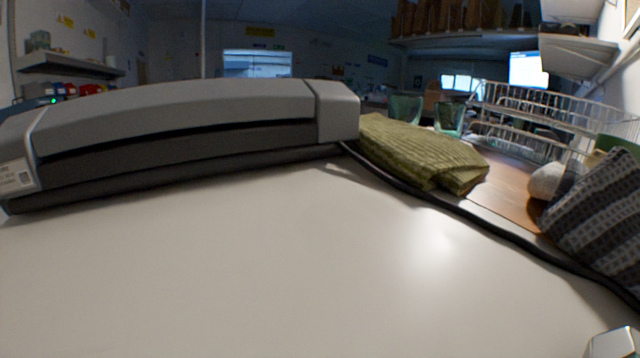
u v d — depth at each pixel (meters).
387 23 4.187
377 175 0.156
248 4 3.313
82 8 0.900
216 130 0.143
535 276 0.060
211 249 0.081
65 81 0.924
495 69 4.504
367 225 0.105
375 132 0.214
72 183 0.082
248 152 0.158
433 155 0.157
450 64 5.845
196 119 0.128
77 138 0.081
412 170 0.144
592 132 0.145
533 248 0.072
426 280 0.069
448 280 0.068
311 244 0.090
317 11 3.858
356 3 3.293
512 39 1.121
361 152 0.211
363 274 0.074
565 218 0.068
